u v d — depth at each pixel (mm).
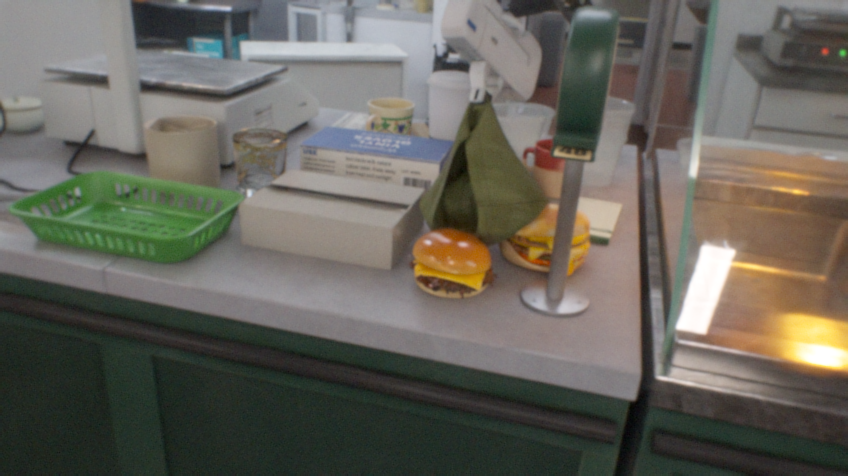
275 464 940
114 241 865
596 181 1262
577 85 664
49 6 1541
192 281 835
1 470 1118
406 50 3583
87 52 1674
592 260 951
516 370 748
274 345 846
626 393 723
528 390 772
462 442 837
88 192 1021
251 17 4423
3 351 1001
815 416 675
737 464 710
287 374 859
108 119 1218
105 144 1241
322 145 1137
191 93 1202
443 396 780
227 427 937
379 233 873
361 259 896
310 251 912
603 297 854
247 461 953
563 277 818
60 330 939
